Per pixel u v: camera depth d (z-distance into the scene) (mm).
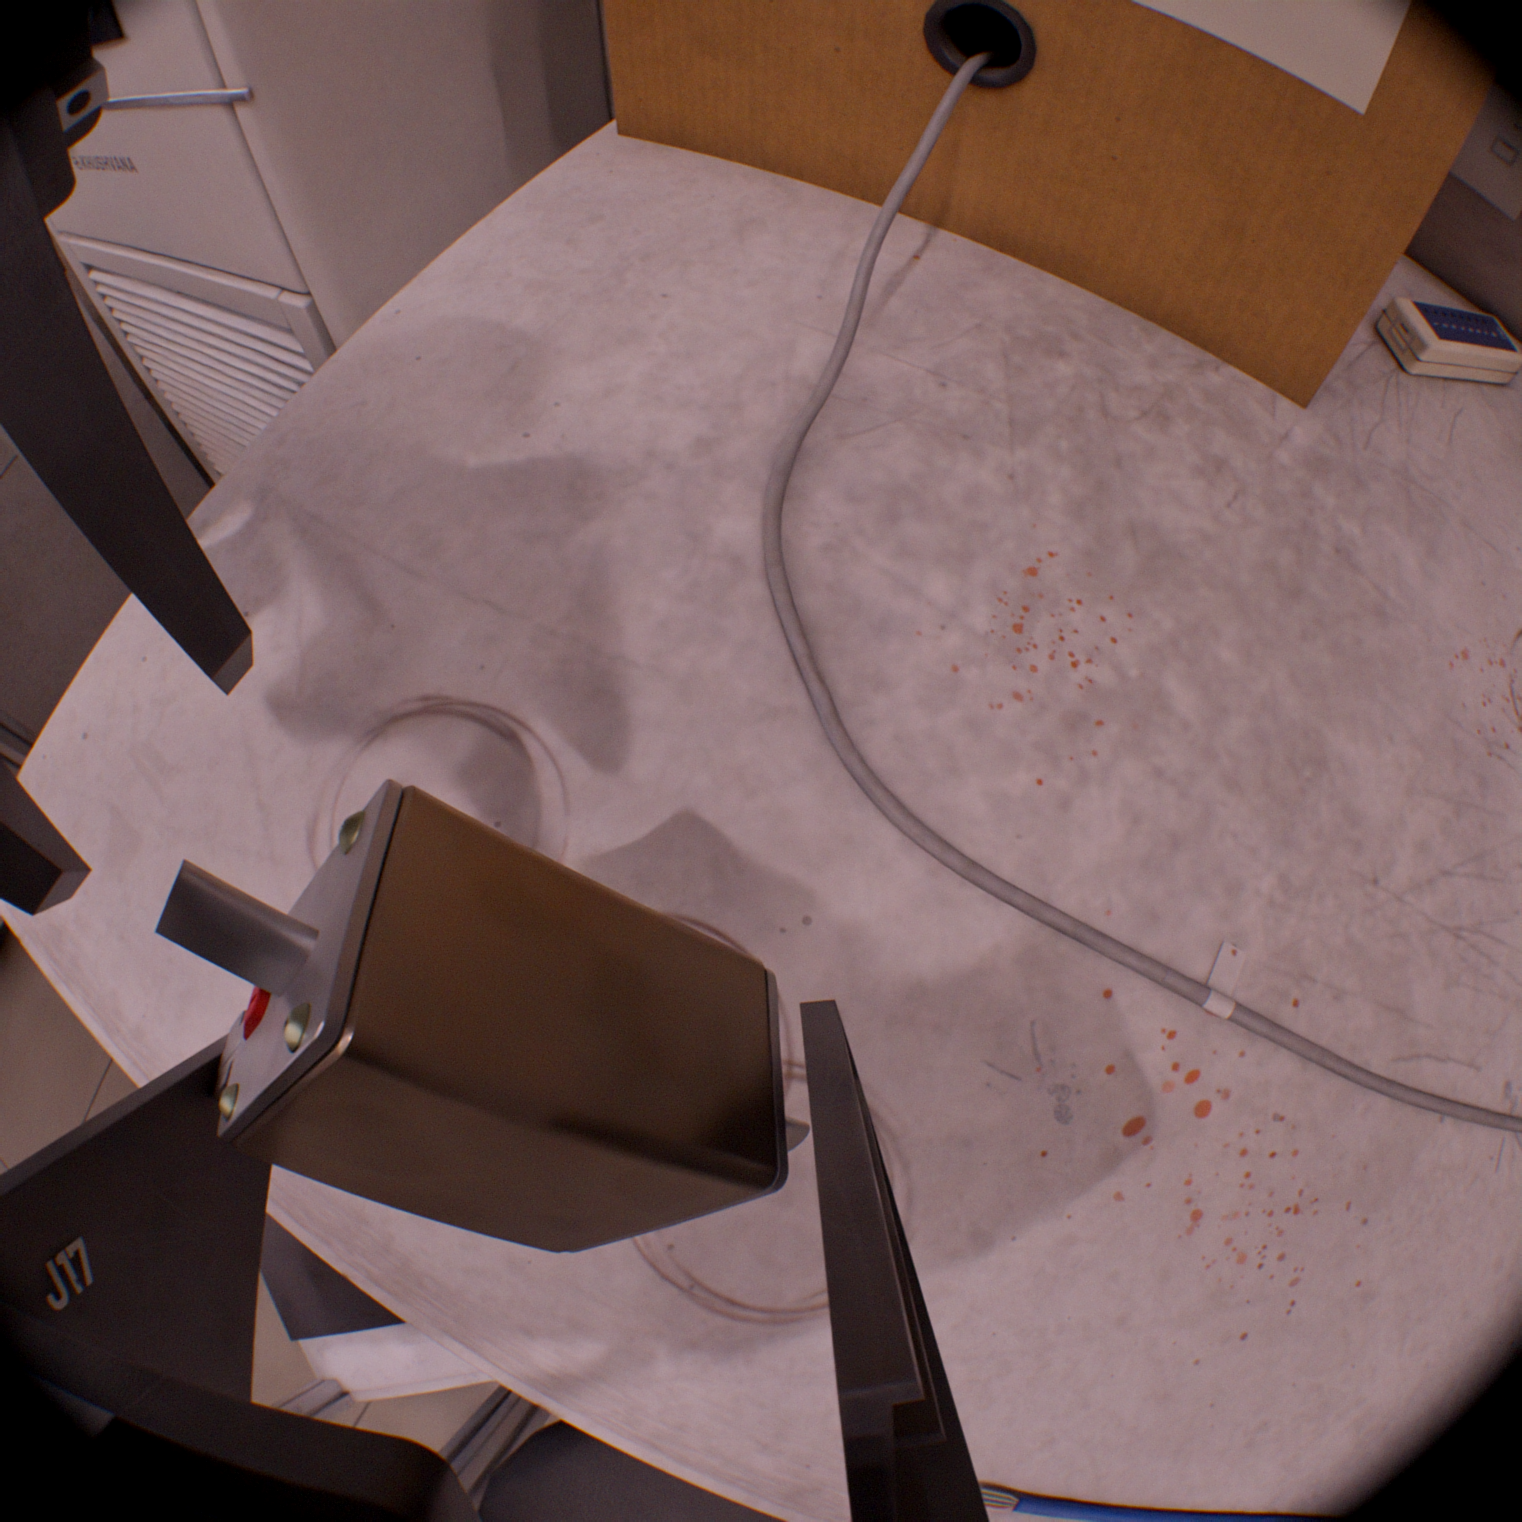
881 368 301
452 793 242
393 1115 70
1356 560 277
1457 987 218
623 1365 184
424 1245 194
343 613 263
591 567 269
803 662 252
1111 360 308
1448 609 272
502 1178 81
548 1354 184
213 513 280
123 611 265
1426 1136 200
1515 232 297
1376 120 180
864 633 261
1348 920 228
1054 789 244
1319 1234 191
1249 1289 187
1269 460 293
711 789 243
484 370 301
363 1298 691
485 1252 195
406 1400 838
